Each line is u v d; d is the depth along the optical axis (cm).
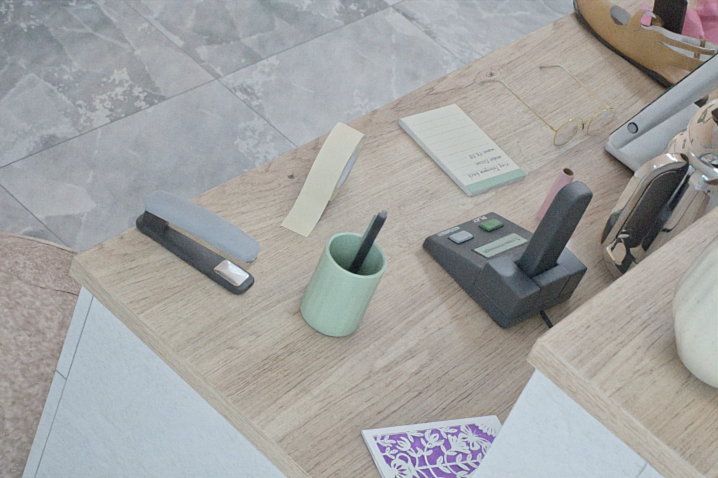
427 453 166.2
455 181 202.5
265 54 339.2
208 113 318.1
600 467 135.0
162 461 174.2
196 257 175.5
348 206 192.0
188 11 341.2
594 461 135.2
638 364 134.6
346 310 171.9
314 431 163.7
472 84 220.2
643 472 132.3
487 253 187.6
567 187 178.3
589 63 234.4
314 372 169.8
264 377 166.9
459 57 363.5
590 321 136.6
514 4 388.7
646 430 129.3
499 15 382.6
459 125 210.6
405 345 177.6
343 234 172.8
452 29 371.2
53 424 184.8
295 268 180.8
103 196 290.3
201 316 170.3
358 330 176.8
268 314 173.9
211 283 174.5
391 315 180.4
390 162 201.1
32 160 291.1
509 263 184.8
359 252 173.2
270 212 186.4
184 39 333.5
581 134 220.1
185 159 305.5
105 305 170.2
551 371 133.2
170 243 175.8
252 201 186.8
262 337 171.1
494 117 216.1
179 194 297.6
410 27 365.8
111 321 170.9
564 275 185.9
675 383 134.4
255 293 175.6
